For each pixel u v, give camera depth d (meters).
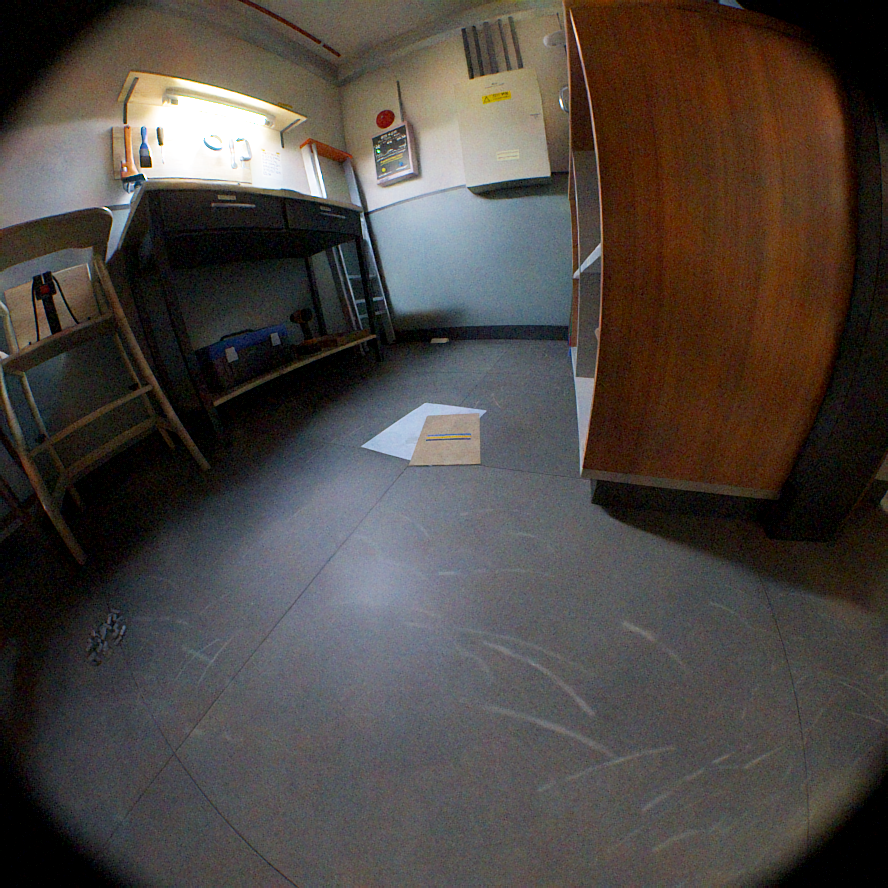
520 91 0.828
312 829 0.100
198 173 0.673
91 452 0.561
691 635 0.216
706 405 0.277
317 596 0.338
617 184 0.200
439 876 0.072
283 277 1.312
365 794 0.137
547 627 0.275
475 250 1.571
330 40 0.694
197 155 0.624
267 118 0.749
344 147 1.377
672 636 0.224
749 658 0.163
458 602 0.321
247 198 0.644
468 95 0.918
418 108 1.111
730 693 0.144
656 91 0.116
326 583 0.358
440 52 0.818
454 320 1.885
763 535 0.286
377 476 0.581
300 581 0.361
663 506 0.382
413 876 0.071
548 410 0.770
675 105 0.117
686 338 0.254
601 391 0.333
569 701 0.199
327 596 0.338
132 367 0.656
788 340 0.186
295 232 0.891
